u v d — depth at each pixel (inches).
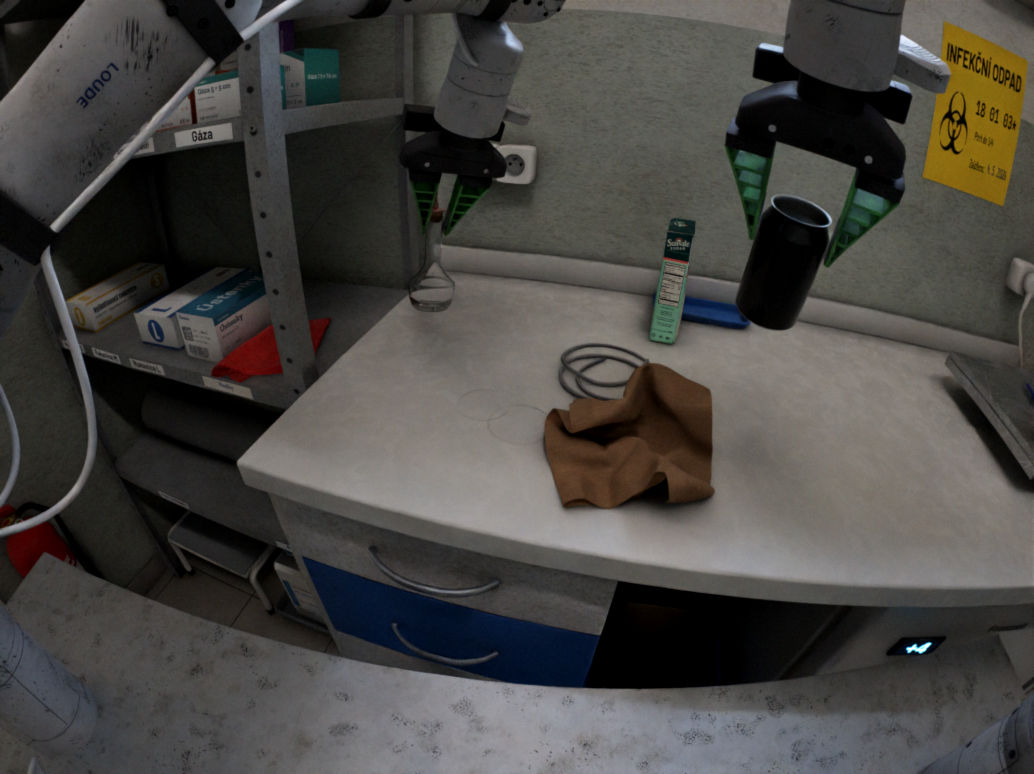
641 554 16.08
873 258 29.45
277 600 47.78
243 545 47.22
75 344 8.25
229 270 36.32
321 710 14.53
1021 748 6.04
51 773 9.04
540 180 33.57
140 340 31.48
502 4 13.77
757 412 23.24
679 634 38.60
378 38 30.47
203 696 14.03
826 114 10.06
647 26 26.28
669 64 27.25
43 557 17.49
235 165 38.52
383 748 13.58
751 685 15.43
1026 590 12.26
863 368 27.38
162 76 7.27
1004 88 19.53
